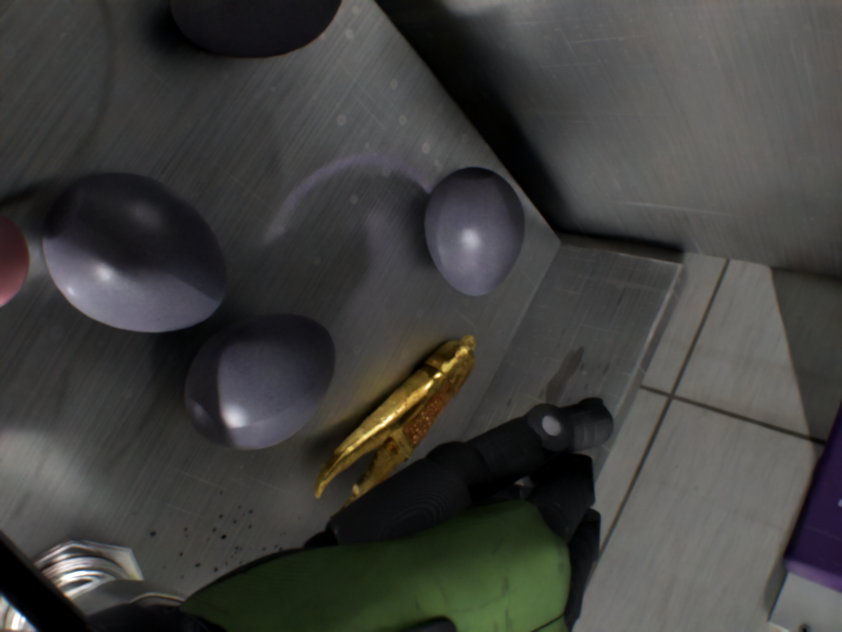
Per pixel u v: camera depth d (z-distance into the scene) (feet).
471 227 1.167
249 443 0.923
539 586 0.551
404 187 1.251
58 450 0.887
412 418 1.288
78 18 0.786
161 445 1.003
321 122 1.088
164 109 0.897
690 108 1.065
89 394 0.905
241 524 1.143
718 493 1.239
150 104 0.881
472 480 0.607
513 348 1.598
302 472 1.220
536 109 1.295
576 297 1.568
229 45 0.816
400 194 1.247
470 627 0.510
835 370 1.222
